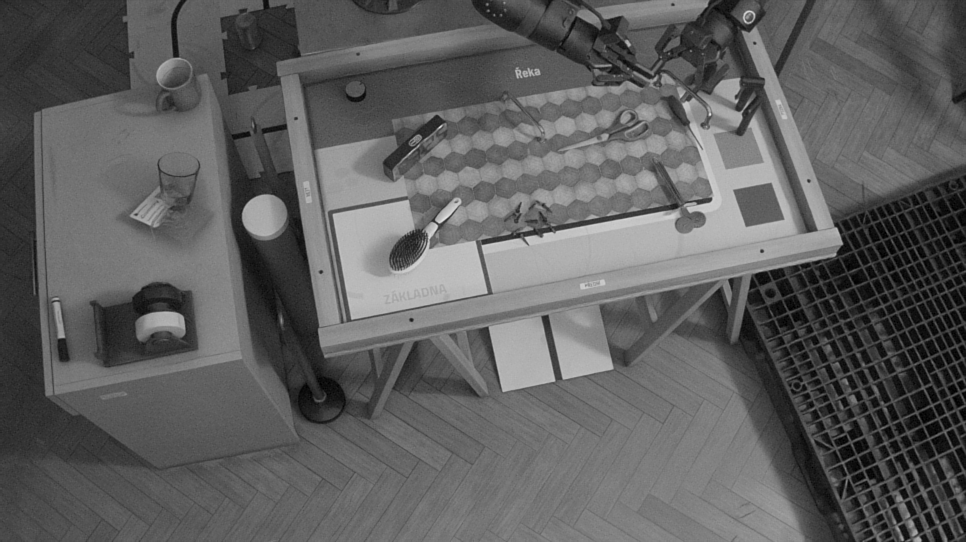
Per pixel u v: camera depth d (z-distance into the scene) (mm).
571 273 2025
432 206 2073
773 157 2134
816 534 2507
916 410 2477
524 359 2645
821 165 2899
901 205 2706
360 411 2604
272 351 2377
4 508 2479
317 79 2178
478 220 2063
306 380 2383
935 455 2439
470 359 2469
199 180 2013
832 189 2871
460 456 2567
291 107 2104
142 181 2010
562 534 2500
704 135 2151
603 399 2630
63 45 3003
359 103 2159
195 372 1894
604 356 2659
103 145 2039
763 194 2102
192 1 3061
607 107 2168
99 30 3024
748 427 2609
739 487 2550
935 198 2732
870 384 2501
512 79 2189
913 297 2629
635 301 2566
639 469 2564
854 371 2513
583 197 2088
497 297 1959
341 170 2098
